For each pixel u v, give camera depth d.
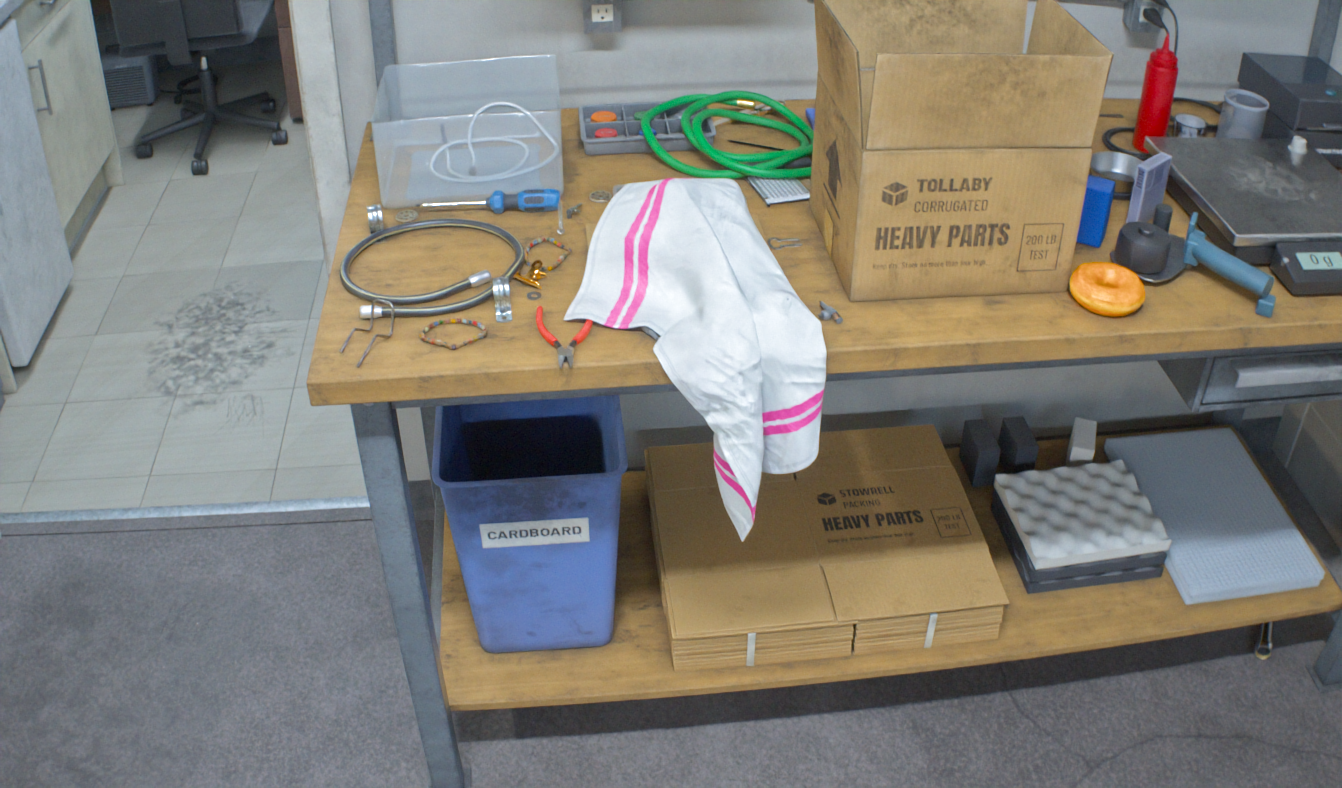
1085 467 2.315
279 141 4.027
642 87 2.078
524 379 1.473
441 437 1.877
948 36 1.656
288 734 2.101
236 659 2.239
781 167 1.875
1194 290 1.627
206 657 2.238
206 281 3.339
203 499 2.605
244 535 2.517
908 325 1.544
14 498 2.584
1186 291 1.624
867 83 1.683
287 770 2.036
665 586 2.070
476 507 1.822
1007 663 2.258
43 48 3.109
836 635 2.017
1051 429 2.641
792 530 2.164
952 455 2.475
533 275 1.610
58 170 3.248
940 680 2.228
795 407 1.517
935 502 2.222
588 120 2.017
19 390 2.919
